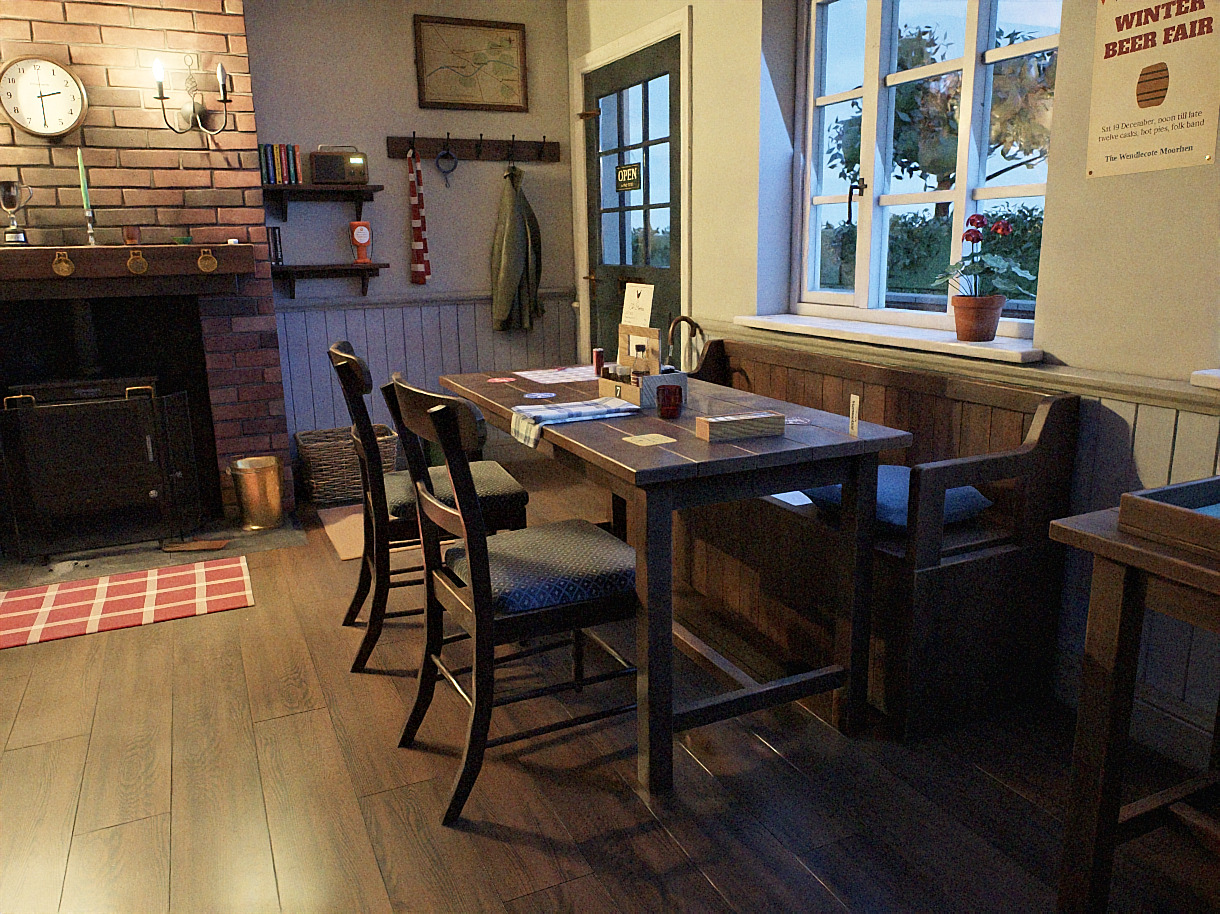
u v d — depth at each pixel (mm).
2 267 3344
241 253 3678
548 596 1883
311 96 4216
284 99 4170
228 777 2067
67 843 1846
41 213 3489
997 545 2207
